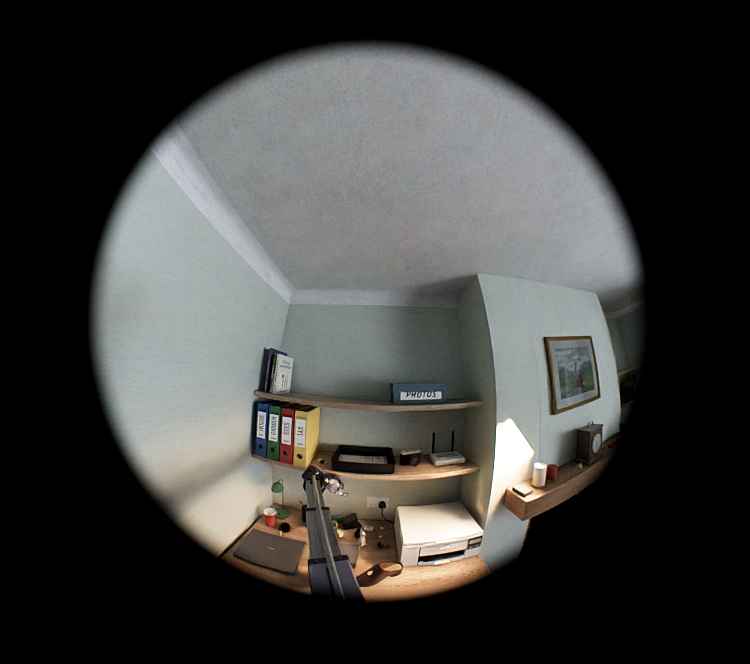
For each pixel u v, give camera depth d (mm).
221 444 564
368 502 826
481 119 259
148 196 238
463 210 579
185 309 466
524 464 573
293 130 326
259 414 809
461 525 514
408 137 355
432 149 379
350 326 1260
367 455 936
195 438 438
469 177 443
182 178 329
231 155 354
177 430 370
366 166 456
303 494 852
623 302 892
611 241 423
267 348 1048
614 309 1078
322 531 259
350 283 1186
